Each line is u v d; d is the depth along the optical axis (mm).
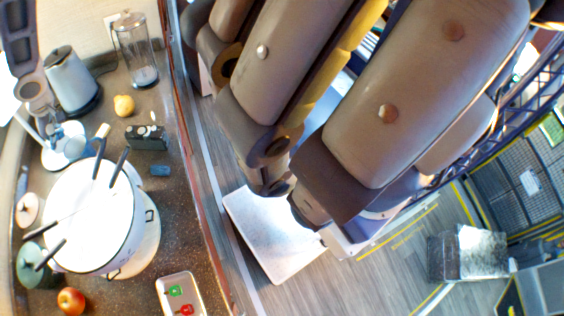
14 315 216
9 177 366
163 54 804
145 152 573
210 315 401
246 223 1236
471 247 1152
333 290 1260
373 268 1361
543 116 955
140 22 502
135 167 545
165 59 788
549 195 990
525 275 1252
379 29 1784
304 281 1272
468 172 1849
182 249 465
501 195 1511
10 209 340
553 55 149
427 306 1228
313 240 1240
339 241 311
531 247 951
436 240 1408
